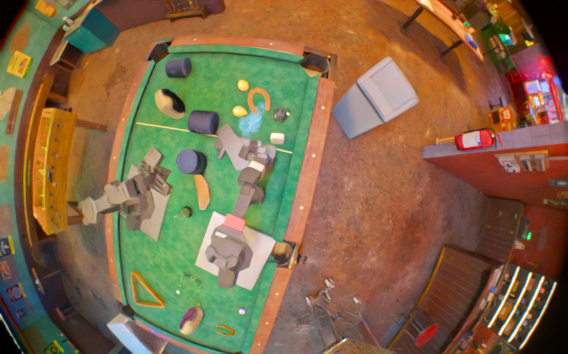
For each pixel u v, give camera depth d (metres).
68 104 1.575
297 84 0.833
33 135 0.877
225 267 0.431
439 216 1.610
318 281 1.620
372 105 0.976
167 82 0.831
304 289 1.622
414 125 1.591
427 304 1.409
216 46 0.788
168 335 0.822
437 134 1.592
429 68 1.573
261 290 0.813
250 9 1.563
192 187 0.842
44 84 0.789
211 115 0.730
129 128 0.797
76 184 1.602
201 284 0.852
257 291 0.852
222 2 1.430
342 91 1.586
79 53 1.488
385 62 0.768
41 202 0.855
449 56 1.562
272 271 0.810
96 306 1.646
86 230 1.615
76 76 1.563
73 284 1.642
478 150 0.774
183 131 0.837
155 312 0.858
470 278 0.912
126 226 0.777
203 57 0.829
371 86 0.905
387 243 1.614
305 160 0.799
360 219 1.609
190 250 0.848
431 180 1.602
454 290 1.078
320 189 1.603
